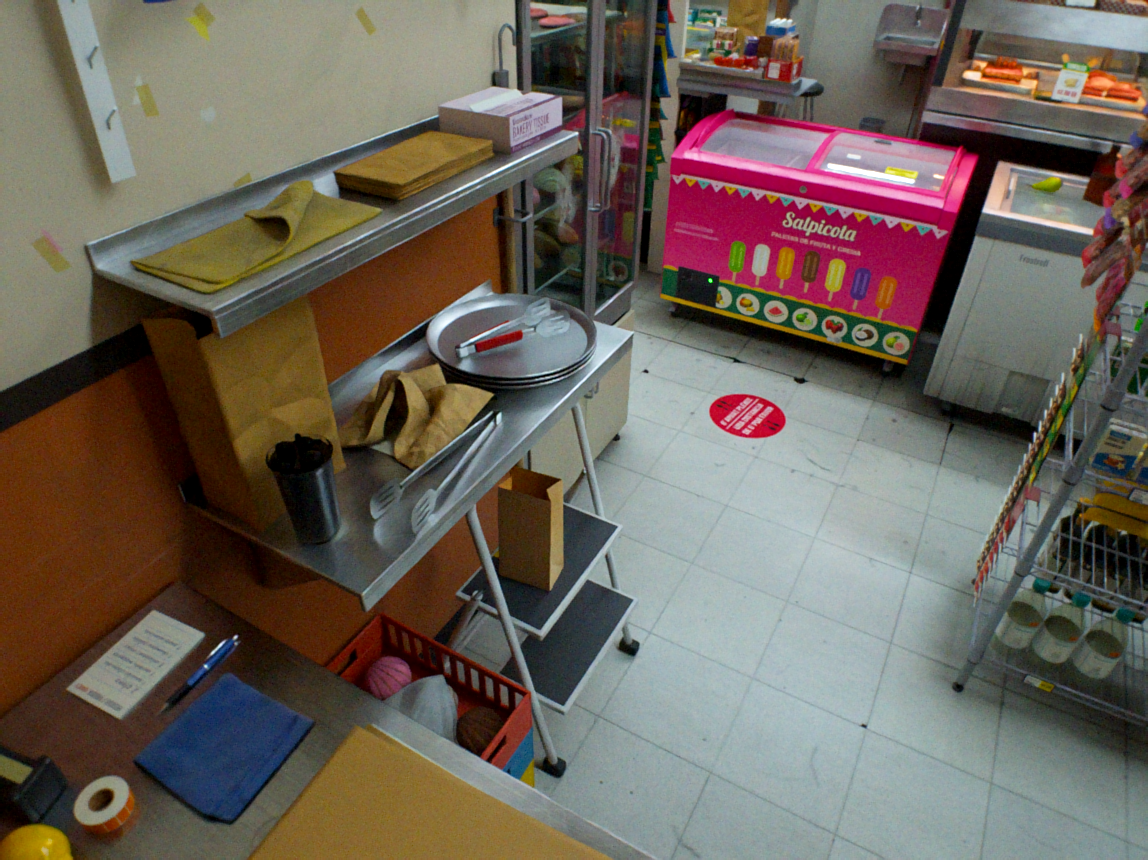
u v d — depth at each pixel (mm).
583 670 1733
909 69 5461
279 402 1030
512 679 1710
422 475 1174
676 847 1646
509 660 1750
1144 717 1727
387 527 1081
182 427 1023
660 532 2439
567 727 1876
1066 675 2016
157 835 828
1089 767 1799
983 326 2687
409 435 1239
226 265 881
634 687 1973
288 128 1079
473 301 1568
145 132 896
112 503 1014
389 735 936
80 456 952
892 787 1760
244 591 1295
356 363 1371
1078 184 2824
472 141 1232
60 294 867
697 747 1838
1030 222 2433
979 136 3120
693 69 3275
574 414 1690
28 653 966
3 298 813
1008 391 2782
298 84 1070
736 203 3113
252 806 860
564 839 835
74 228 858
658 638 2101
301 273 902
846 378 3205
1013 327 2637
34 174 801
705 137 3215
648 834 1666
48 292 854
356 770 895
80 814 821
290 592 1404
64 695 967
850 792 1750
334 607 1541
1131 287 2384
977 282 2620
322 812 852
